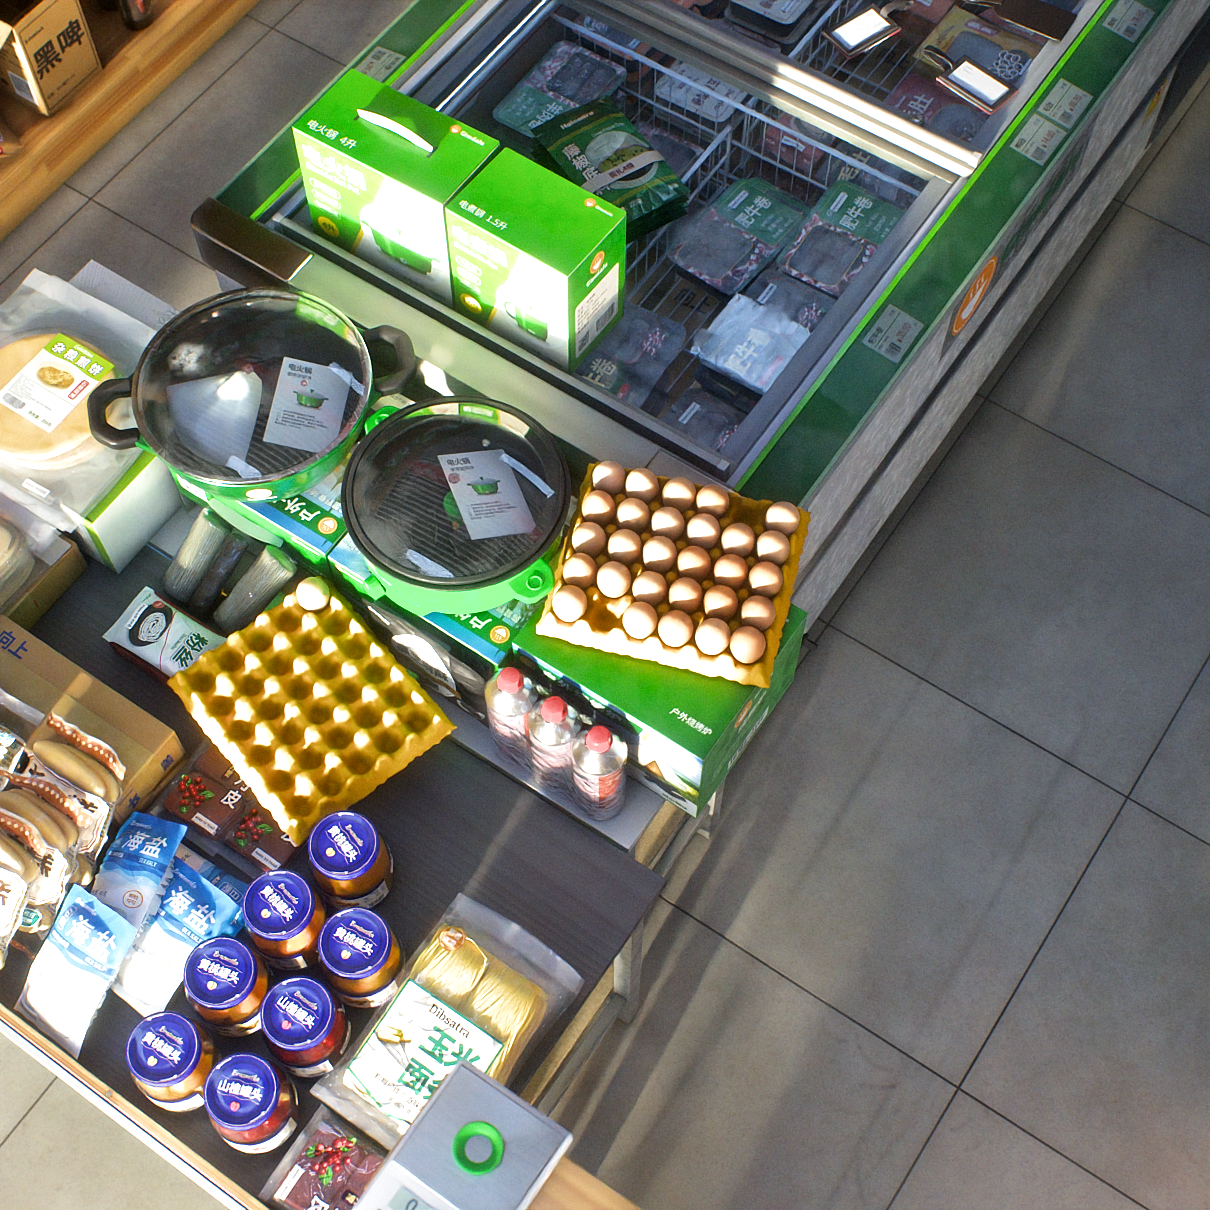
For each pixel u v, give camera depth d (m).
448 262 2.329
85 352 2.379
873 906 2.847
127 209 3.558
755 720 2.248
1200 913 2.837
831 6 2.844
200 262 3.490
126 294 2.484
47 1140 2.677
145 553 2.444
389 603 2.259
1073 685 3.033
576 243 2.198
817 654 3.065
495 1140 1.500
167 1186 2.644
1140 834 2.902
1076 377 3.342
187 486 2.381
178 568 2.364
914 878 2.869
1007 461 3.253
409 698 2.222
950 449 3.266
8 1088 2.715
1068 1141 2.667
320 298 2.394
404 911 2.195
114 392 2.244
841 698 3.024
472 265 2.295
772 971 2.797
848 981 2.788
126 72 3.575
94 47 3.510
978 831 2.907
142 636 2.306
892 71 3.060
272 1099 1.948
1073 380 3.339
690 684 2.121
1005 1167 2.649
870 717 3.007
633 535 2.138
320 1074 2.069
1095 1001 2.769
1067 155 2.748
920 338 2.371
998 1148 2.663
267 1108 1.944
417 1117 1.537
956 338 2.745
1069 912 2.839
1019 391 3.327
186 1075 1.968
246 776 2.180
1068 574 3.138
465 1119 1.514
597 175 2.449
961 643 3.073
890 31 2.623
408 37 2.640
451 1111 1.517
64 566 2.378
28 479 2.291
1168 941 2.815
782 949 2.814
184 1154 2.014
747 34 2.890
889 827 2.911
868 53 3.081
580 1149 2.667
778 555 2.131
